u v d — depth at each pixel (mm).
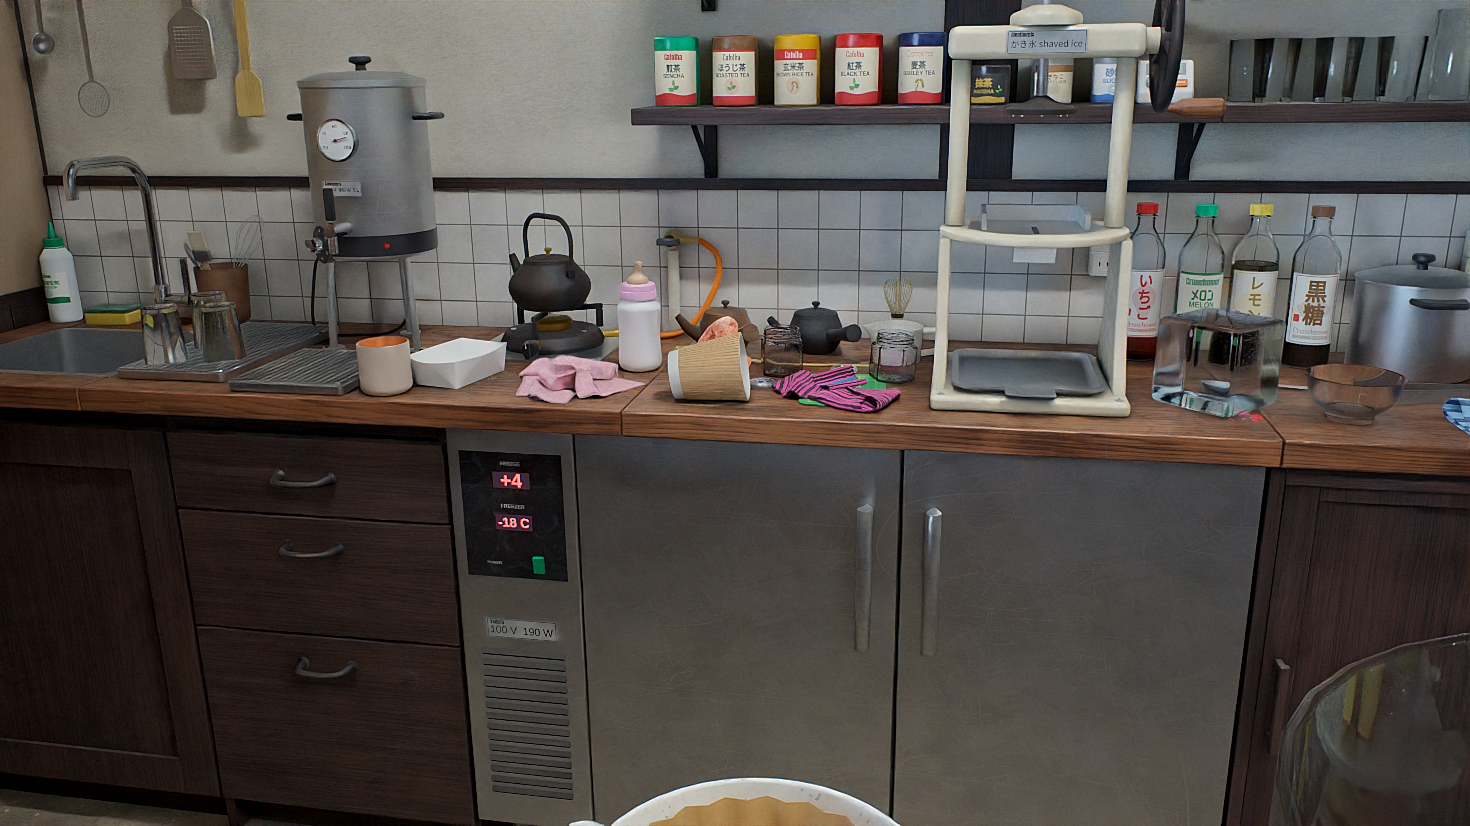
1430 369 1790
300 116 2032
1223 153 1969
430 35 2172
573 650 1870
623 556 1805
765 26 2052
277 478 1862
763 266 2164
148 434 1909
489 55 2161
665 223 2176
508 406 1750
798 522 1733
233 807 2128
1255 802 1728
